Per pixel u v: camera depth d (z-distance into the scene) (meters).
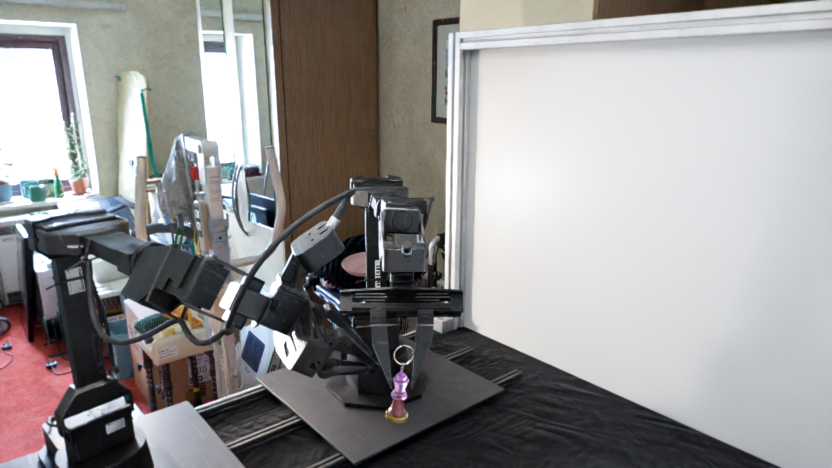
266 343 2.581
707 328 1.066
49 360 3.129
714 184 1.013
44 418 2.593
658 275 1.123
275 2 2.382
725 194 1.002
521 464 1.016
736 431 1.057
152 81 4.196
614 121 1.139
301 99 2.544
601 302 1.233
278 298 0.598
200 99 4.434
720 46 0.968
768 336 0.987
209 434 1.057
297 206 2.640
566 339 1.321
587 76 1.168
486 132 1.402
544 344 1.374
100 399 0.862
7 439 2.442
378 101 2.822
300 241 0.609
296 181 2.611
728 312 1.032
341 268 2.280
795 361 0.961
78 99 4.147
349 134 2.736
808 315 0.935
